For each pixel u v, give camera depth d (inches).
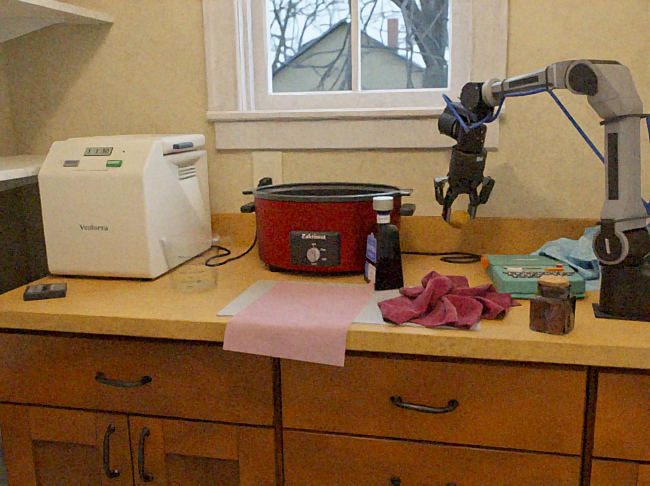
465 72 60.19
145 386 46.83
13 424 50.30
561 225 59.28
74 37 66.94
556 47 56.94
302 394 44.12
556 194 59.55
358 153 62.86
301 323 42.10
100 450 48.95
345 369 43.01
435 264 57.68
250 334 42.31
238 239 66.76
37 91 69.21
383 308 42.78
